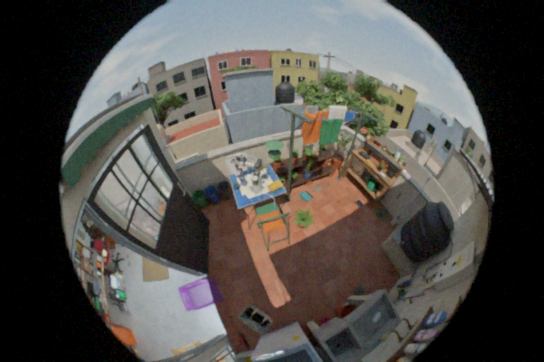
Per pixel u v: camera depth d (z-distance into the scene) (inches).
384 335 15.99
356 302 45.47
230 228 90.30
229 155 89.75
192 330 38.18
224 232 88.02
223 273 68.89
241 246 81.65
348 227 88.31
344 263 71.26
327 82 136.56
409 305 22.40
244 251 79.42
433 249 32.60
